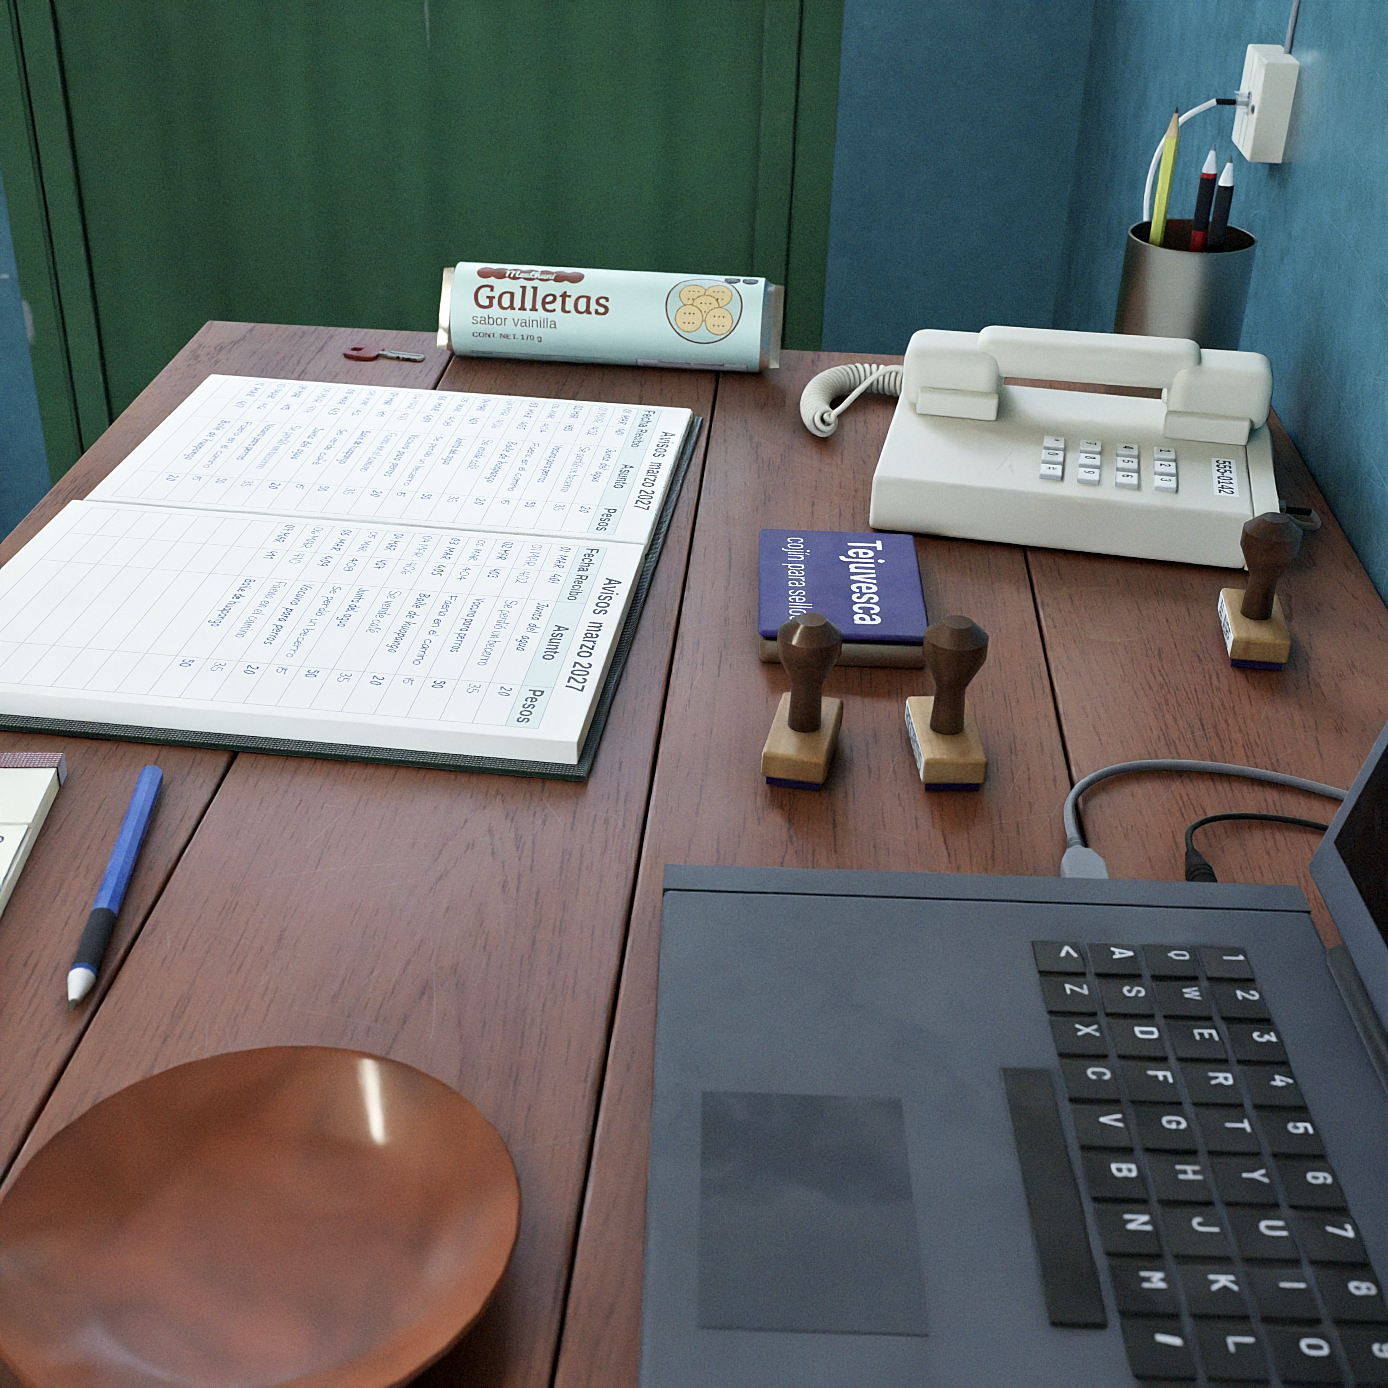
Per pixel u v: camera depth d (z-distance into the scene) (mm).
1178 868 704
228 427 1035
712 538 950
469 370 1156
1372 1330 491
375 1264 516
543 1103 581
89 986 619
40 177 2183
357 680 783
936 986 610
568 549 901
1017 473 952
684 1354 477
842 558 894
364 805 726
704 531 958
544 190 2158
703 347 1141
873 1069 574
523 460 1006
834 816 728
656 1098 560
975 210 2118
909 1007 600
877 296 2174
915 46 2036
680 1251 507
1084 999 604
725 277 1150
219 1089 563
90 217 2213
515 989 630
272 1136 558
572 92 2108
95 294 2260
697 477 1019
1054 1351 481
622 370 1164
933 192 2111
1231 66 1325
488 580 869
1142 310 1094
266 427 1037
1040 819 730
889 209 2124
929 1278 501
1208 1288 500
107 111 2157
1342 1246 514
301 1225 528
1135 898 657
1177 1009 601
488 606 846
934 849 710
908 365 1021
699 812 728
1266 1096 566
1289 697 822
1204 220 1105
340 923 659
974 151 2086
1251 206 1239
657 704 801
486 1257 506
